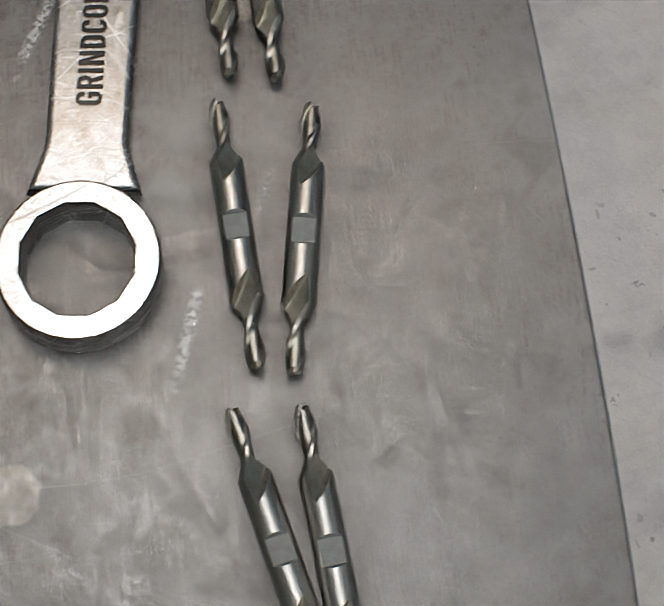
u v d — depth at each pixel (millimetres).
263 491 350
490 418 369
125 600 347
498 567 355
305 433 358
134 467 359
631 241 1208
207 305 375
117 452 360
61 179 377
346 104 398
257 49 403
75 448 360
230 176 378
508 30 410
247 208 377
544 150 397
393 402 369
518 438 368
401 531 357
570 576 356
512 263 384
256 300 368
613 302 1187
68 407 363
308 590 342
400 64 404
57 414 362
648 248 1206
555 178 394
